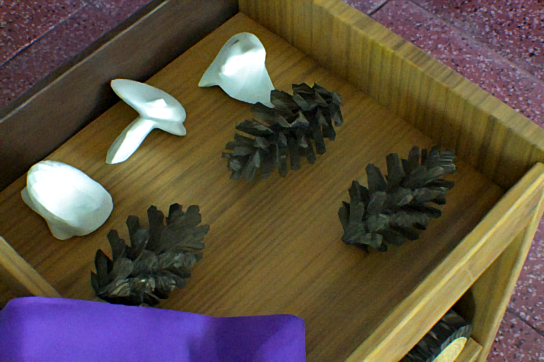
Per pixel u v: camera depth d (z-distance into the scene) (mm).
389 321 542
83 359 523
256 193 655
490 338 808
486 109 616
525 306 1046
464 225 637
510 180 642
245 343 541
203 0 711
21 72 1261
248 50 676
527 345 1019
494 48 1269
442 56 1261
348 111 694
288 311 603
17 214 649
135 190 658
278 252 628
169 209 612
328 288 612
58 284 617
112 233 583
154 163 671
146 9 674
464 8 1313
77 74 651
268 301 607
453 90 627
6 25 1313
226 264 623
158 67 718
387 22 1298
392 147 675
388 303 604
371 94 699
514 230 621
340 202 649
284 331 549
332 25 678
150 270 585
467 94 624
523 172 626
